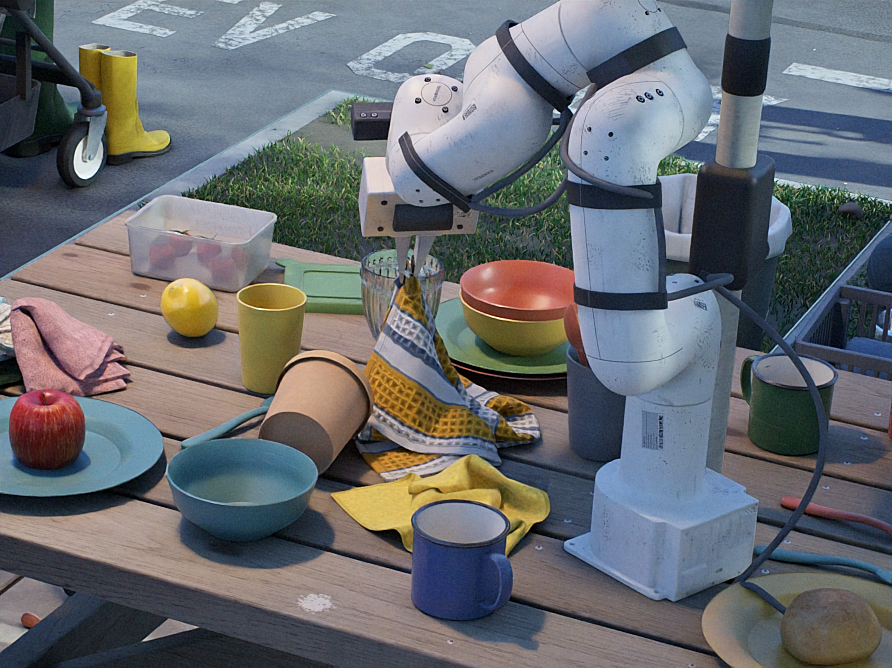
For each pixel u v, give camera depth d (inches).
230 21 260.03
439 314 115.29
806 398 104.99
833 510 100.97
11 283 118.20
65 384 107.05
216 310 113.03
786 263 206.87
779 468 104.97
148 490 100.09
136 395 107.93
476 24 263.86
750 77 93.89
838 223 215.21
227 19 260.61
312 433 100.73
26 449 100.22
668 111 88.11
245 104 236.44
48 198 211.65
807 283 203.20
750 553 96.36
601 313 88.87
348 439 102.38
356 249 204.43
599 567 96.16
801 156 231.76
